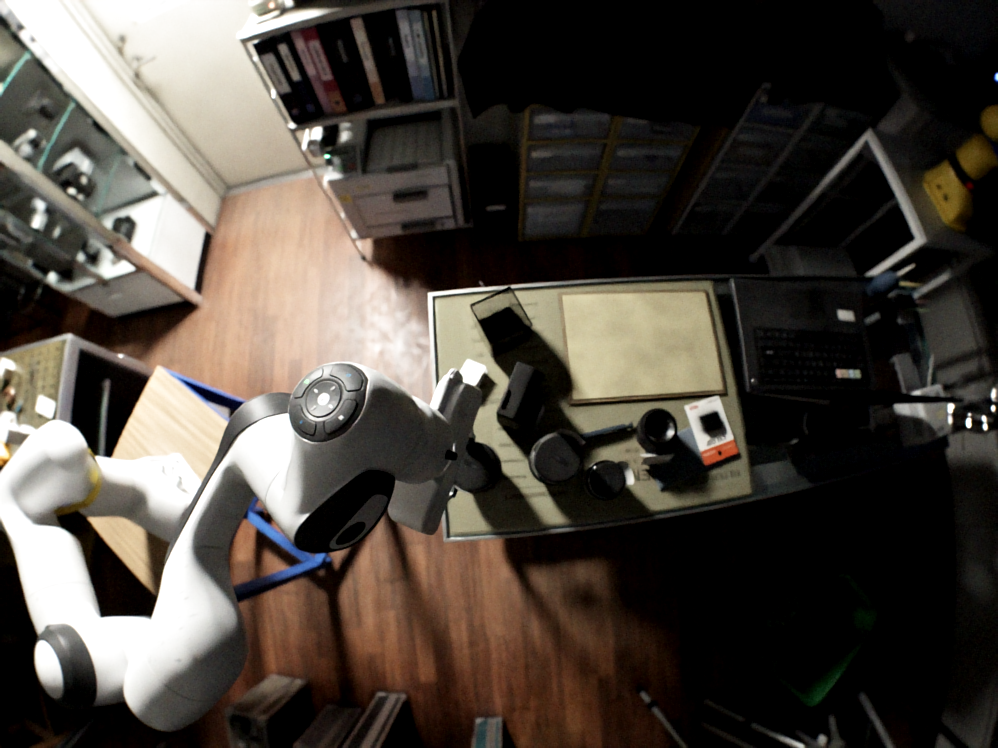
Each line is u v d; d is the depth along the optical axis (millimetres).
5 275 1547
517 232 1825
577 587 1512
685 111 1063
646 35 865
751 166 1335
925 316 1598
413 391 1707
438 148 1338
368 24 850
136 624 385
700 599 1479
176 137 1512
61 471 425
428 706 1402
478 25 815
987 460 1214
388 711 1257
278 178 1996
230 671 329
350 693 1414
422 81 995
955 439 1429
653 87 984
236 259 1886
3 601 1429
